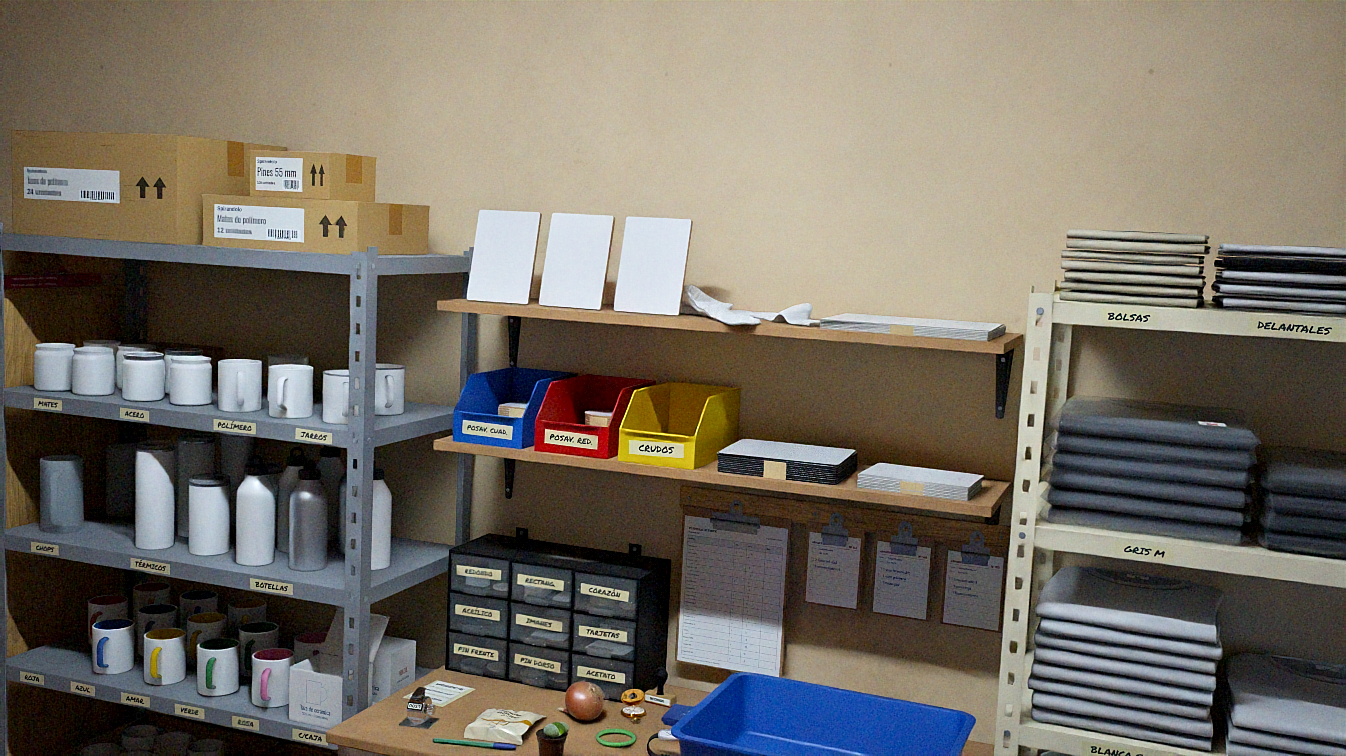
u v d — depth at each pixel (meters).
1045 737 2.019
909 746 2.320
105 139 2.619
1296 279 1.855
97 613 2.900
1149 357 2.308
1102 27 2.288
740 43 2.524
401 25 2.790
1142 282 1.926
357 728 2.380
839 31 2.453
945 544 2.469
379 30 2.811
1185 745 1.966
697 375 2.619
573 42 2.650
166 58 3.019
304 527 2.567
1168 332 2.293
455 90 2.757
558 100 2.674
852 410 2.510
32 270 2.939
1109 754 1.986
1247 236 2.235
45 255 2.971
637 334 2.659
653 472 2.388
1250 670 2.134
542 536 2.780
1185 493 1.935
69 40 3.115
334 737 2.356
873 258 2.469
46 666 2.797
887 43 2.423
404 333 2.858
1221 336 2.263
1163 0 2.249
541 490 2.771
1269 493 1.944
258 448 3.028
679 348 2.628
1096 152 2.309
